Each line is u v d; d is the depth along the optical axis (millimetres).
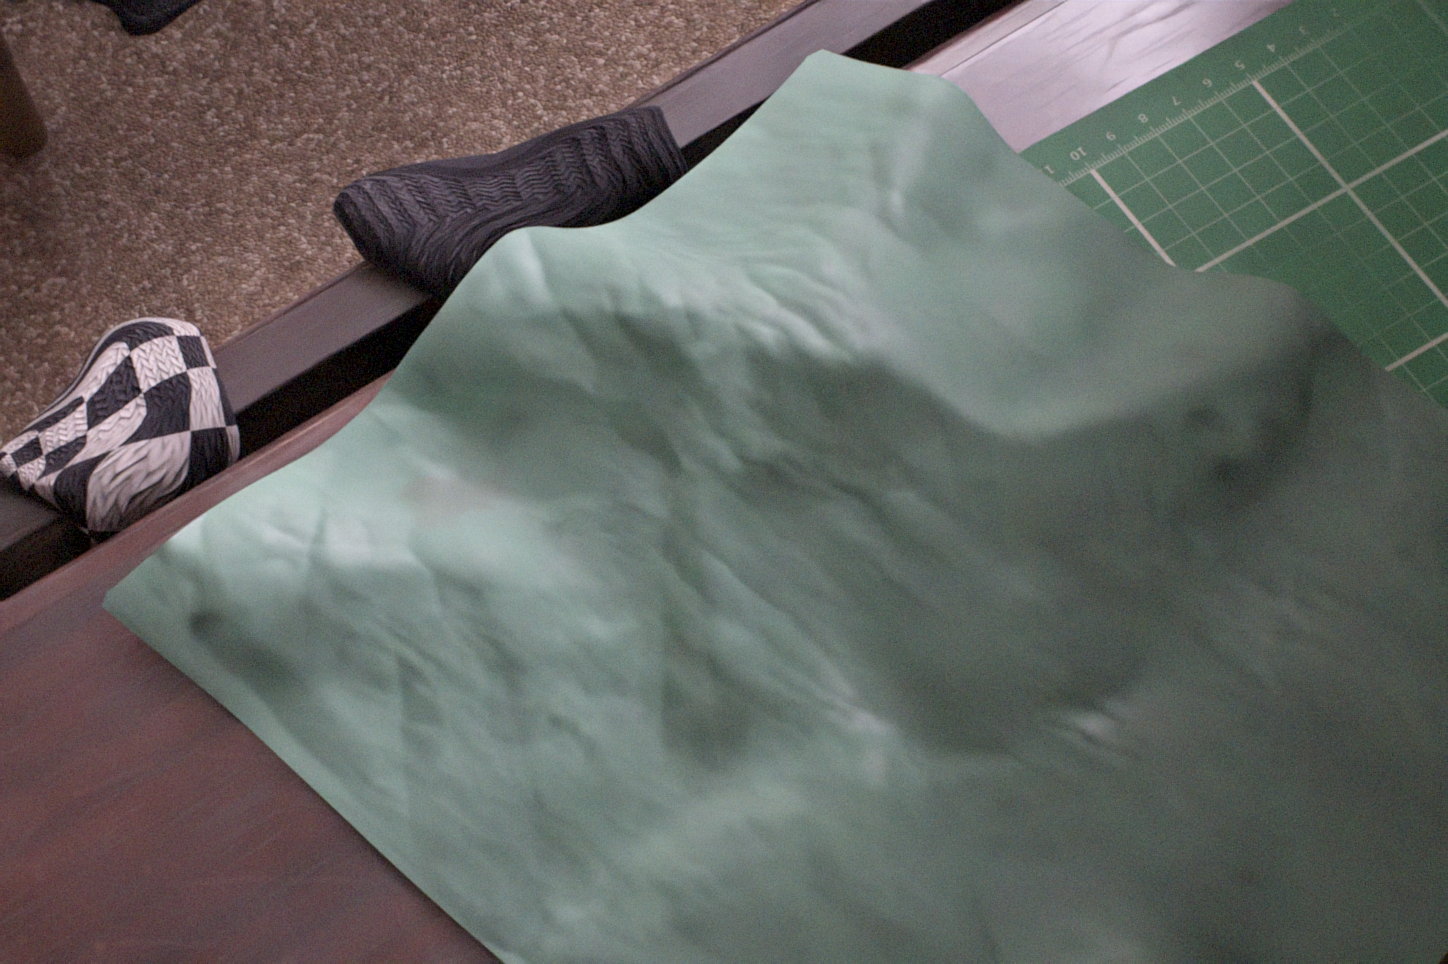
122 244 1874
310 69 1902
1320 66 1004
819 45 1051
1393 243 988
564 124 1890
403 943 936
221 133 1892
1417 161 995
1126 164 996
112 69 1904
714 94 1046
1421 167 995
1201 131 999
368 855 943
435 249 1020
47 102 1899
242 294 1864
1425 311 982
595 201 1028
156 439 1003
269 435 1050
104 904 940
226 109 1896
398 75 1900
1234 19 1011
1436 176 994
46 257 1872
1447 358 978
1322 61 1005
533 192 1026
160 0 1909
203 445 1008
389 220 1022
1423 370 977
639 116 1032
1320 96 1001
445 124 1891
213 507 975
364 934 937
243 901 940
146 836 946
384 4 1913
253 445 1050
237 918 939
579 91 1896
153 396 1007
